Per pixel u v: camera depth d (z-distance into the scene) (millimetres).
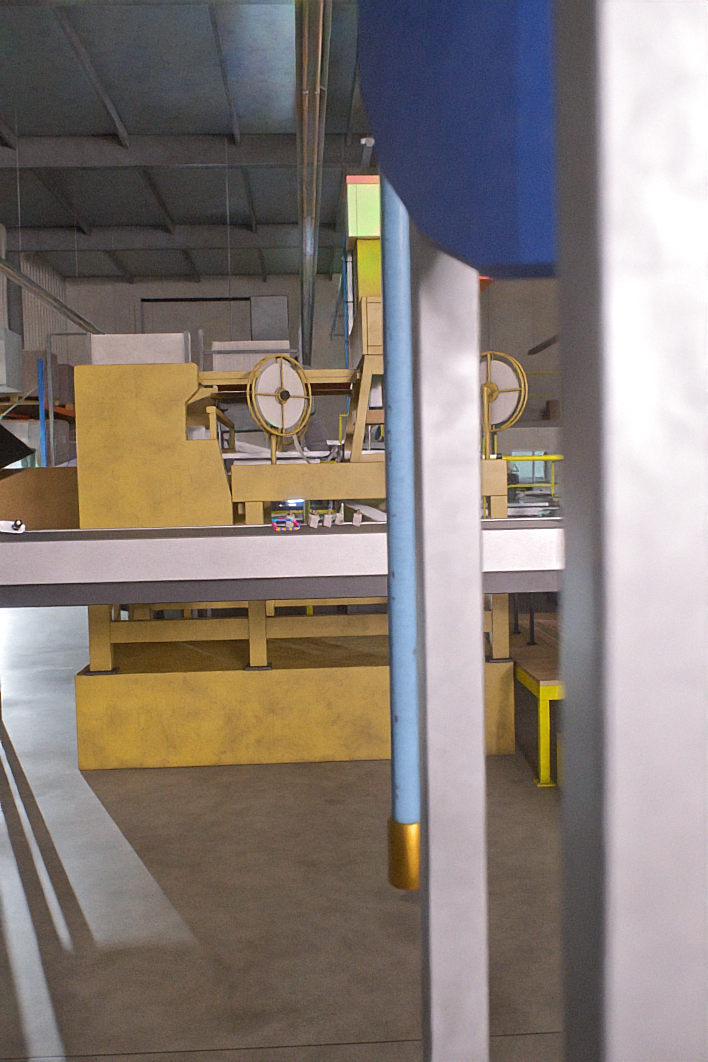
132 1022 2266
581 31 291
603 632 290
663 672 291
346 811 3706
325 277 24012
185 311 23892
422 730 757
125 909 2881
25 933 2735
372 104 767
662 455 287
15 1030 2239
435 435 734
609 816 293
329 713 4353
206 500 4284
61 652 7445
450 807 751
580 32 292
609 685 291
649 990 297
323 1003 2334
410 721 1108
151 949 2627
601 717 293
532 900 2881
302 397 4435
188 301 23881
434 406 732
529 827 3488
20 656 7305
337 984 2422
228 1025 2246
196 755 4335
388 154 734
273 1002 2344
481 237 624
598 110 281
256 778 4149
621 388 285
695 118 281
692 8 279
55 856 3309
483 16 609
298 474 4292
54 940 2689
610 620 289
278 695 4337
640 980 296
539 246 579
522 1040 2157
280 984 2428
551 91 561
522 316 24312
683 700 292
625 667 290
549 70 561
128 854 3316
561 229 321
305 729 4352
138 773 4256
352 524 2707
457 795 751
